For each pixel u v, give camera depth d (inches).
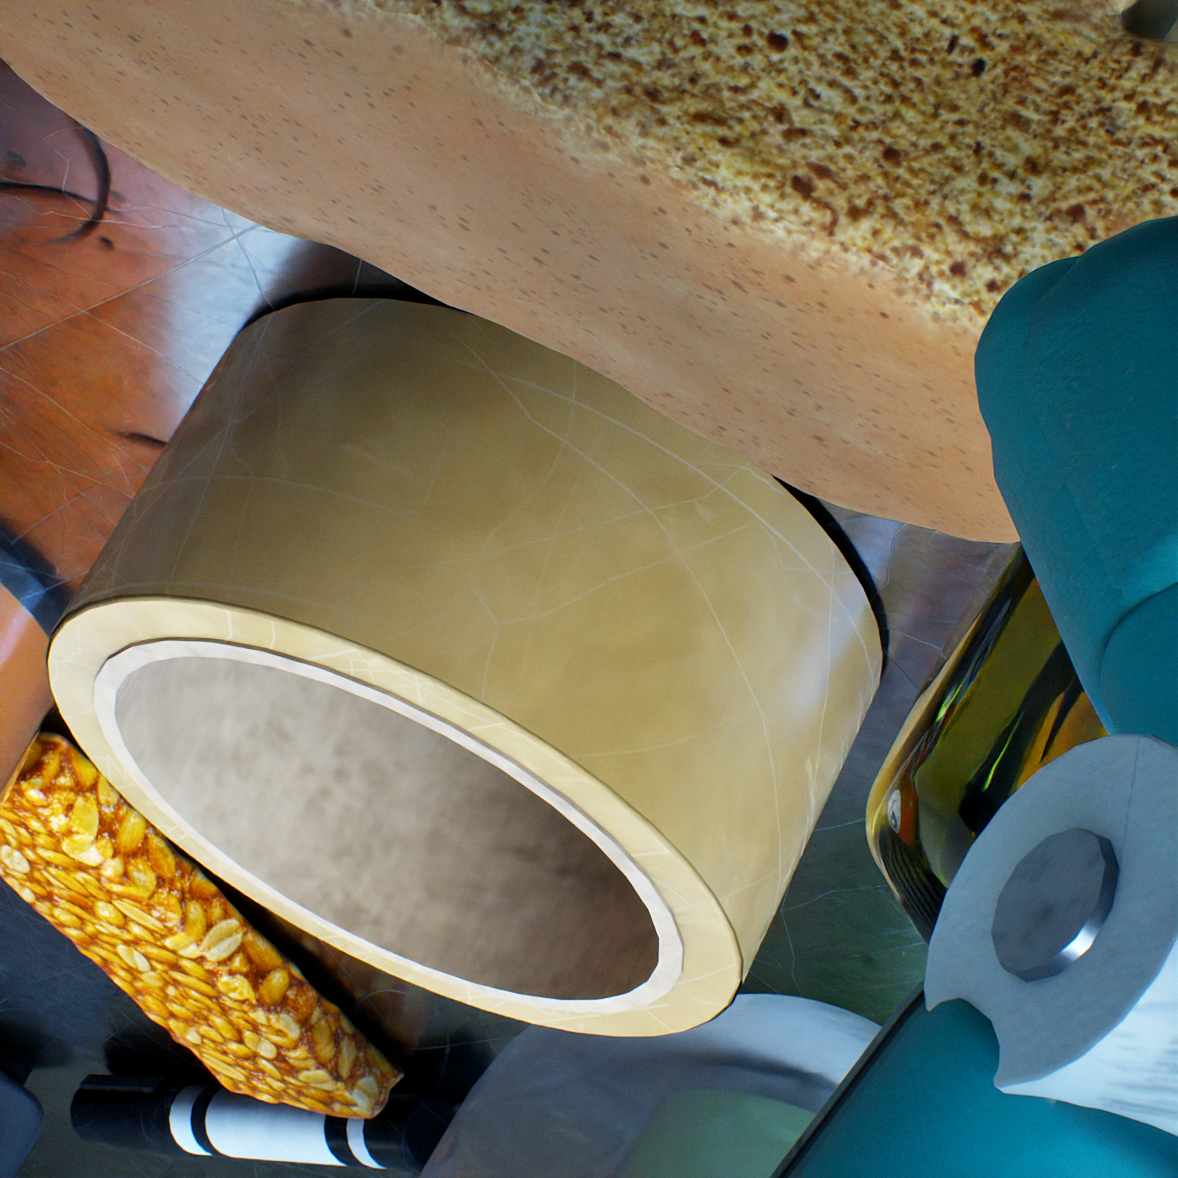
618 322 9.53
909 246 8.15
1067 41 8.34
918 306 8.23
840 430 9.34
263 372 14.17
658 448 13.60
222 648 13.48
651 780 13.17
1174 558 5.52
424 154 9.06
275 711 15.99
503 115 8.50
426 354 13.74
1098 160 8.19
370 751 16.27
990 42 8.37
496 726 12.96
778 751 13.83
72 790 20.60
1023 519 6.04
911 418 8.90
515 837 16.13
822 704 14.15
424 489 13.32
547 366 13.65
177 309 15.06
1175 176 8.17
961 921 3.91
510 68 8.38
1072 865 3.74
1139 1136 3.64
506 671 12.96
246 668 15.84
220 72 9.35
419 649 12.92
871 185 8.21
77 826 20.67
